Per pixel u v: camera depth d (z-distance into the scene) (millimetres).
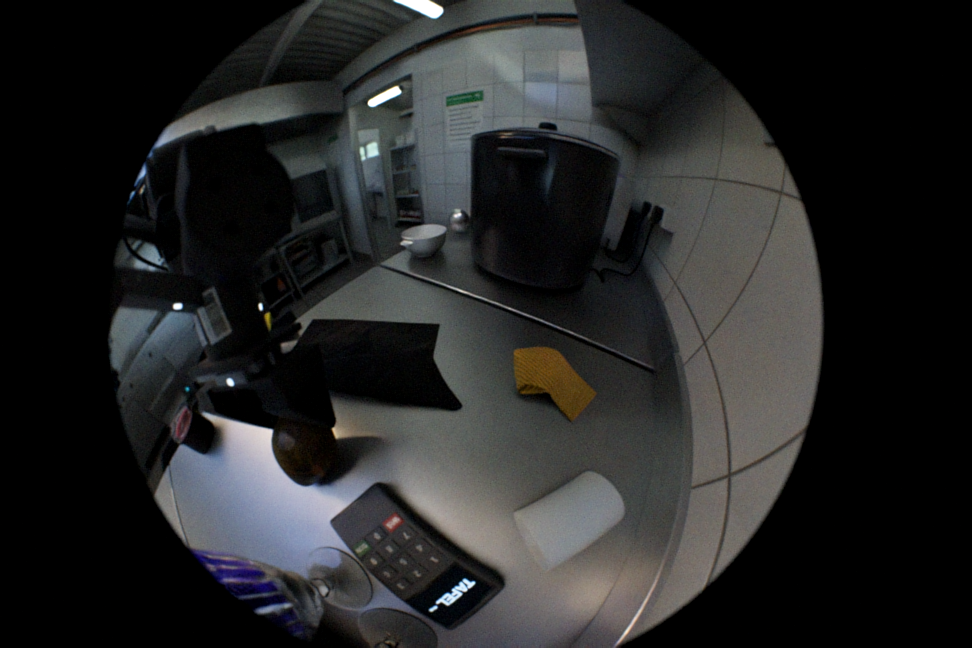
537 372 239
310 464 118
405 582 69
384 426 207
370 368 235
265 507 94
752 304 70
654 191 417
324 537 96
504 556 103
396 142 2488
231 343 73
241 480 103
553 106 625
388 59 601
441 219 1563
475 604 55
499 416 219
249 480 110
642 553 56
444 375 262
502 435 202
